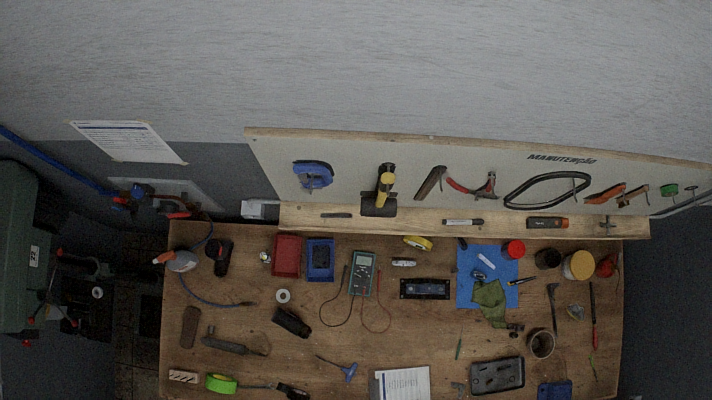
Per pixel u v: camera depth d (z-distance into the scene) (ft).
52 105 2.534
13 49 1.789
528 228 4.597
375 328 5.515
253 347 5.435
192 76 2.226
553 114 2.433
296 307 5.575
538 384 5.299
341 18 1.722
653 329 6.049
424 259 5.743
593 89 2.080
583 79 1.999
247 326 5.503
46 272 4.294
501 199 4.188
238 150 3.368
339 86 2.304
